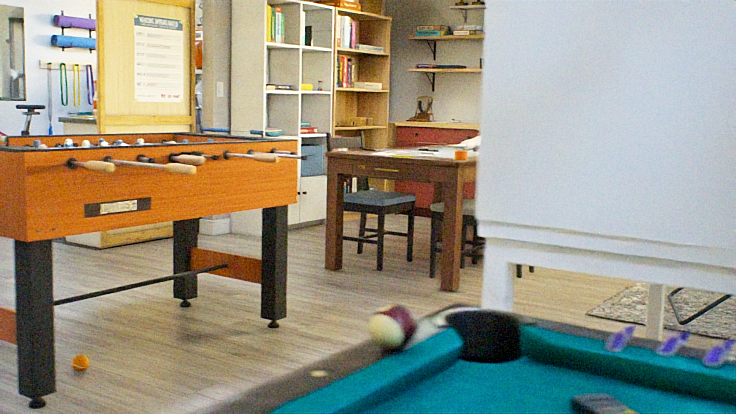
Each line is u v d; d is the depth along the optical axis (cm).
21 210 260.6
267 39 608.3
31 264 265.9
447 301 441.1
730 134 112.0
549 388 97.9
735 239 113.0
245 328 378.4
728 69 111.4
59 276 473.1
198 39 946.5
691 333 392.4
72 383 300.6
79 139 356.5
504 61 129.2
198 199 322.5
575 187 124.9
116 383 301.9
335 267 508.6
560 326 110.9
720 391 94.2
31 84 804.9
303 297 440.5
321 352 346.0
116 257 532.4
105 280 466.5
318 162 679.6
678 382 96.8
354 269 517.0
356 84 726.7
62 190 269.5
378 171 482.9
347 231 664.9
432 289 468.3
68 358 328.5
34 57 804.7
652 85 117.1
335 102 741.0
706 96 113.2
